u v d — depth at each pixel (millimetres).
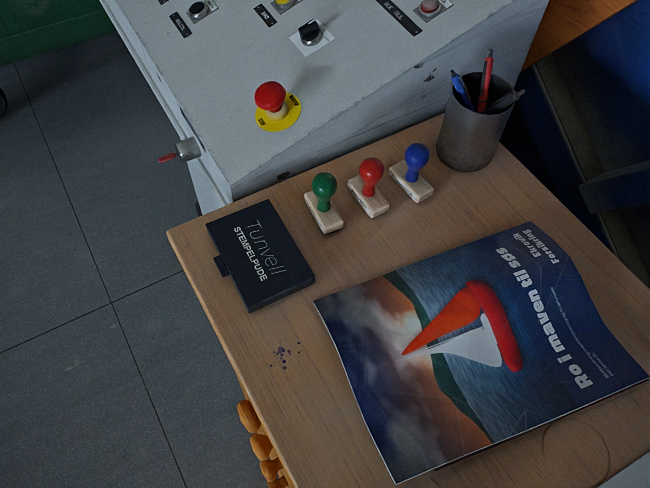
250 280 569
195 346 1563
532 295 558
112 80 2179
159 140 2005
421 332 532
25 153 1952
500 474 484
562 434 505
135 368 1522
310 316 565
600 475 486
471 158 659
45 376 1503
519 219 642
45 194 1852
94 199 1846
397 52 666
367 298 561
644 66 862
